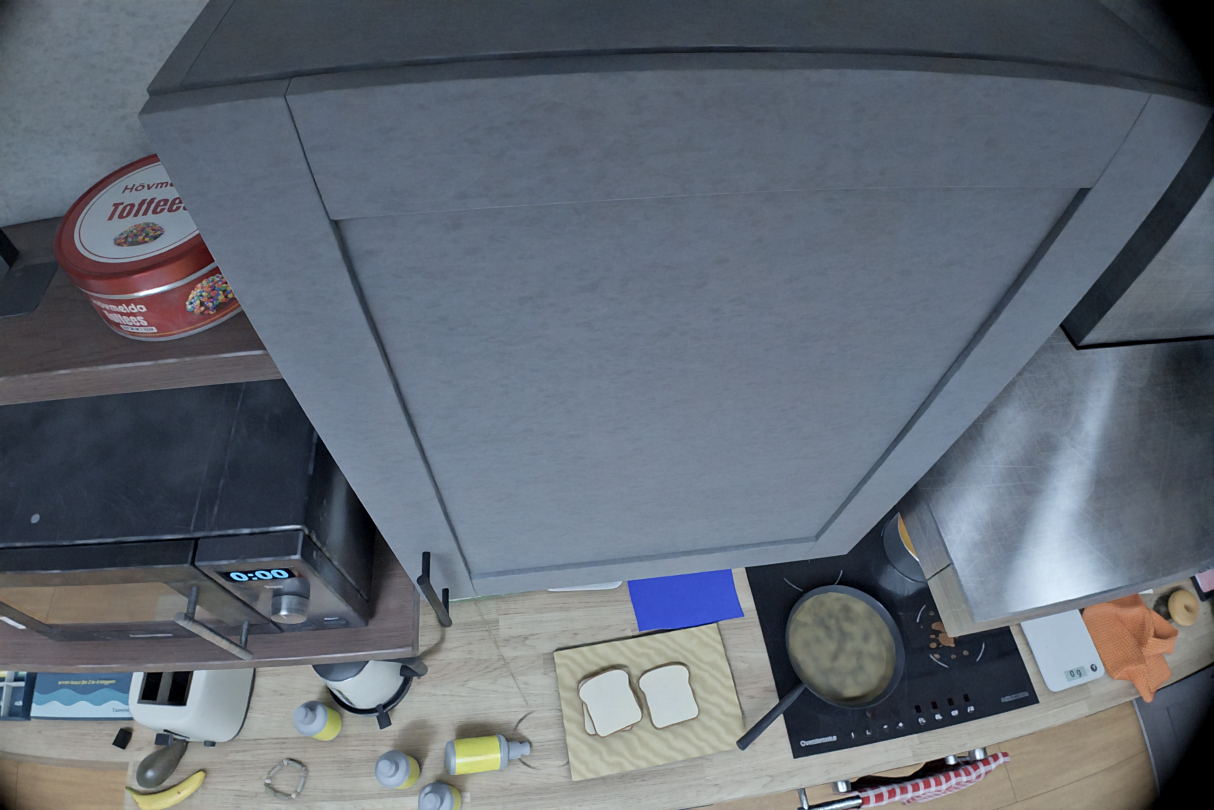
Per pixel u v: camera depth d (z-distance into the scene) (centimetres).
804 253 38.0
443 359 42.4
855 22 30.2
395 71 26.5
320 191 29.7
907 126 30.2
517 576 77.3
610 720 117.3
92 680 158.4
